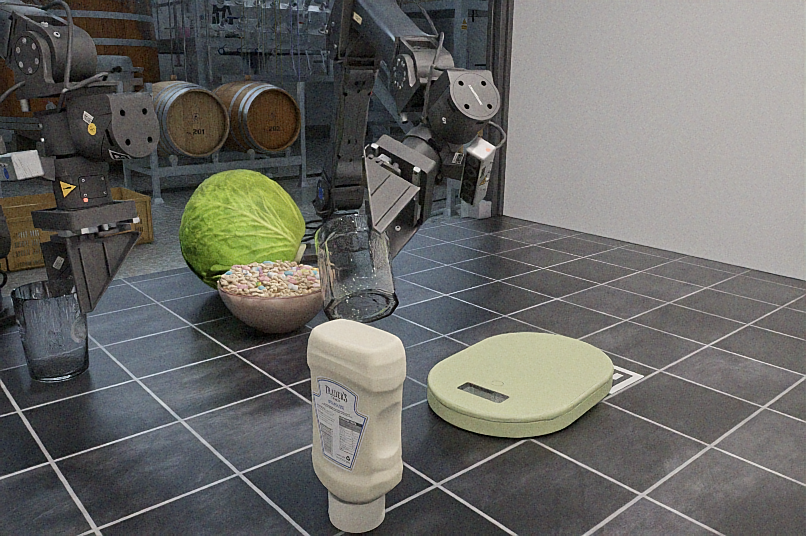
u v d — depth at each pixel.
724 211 1.189
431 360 0.785
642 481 0.556
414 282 1.072
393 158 0.754
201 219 0.918
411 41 0.845
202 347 0.812
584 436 0.624
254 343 0.826
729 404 0.687
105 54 6.827
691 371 0.763
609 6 1.288
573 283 1.077
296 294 0.817
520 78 1.476
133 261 4.198
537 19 1.416
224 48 7.418
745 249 1.173
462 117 0.737
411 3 10.031
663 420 0.654
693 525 0.501
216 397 0.689
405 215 0.796
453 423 0.636
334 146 1.091
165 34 9.595
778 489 0.545
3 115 6.873
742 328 0.894
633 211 1.325
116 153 0.668
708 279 1.107
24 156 0.642
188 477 0.553
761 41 1.095
